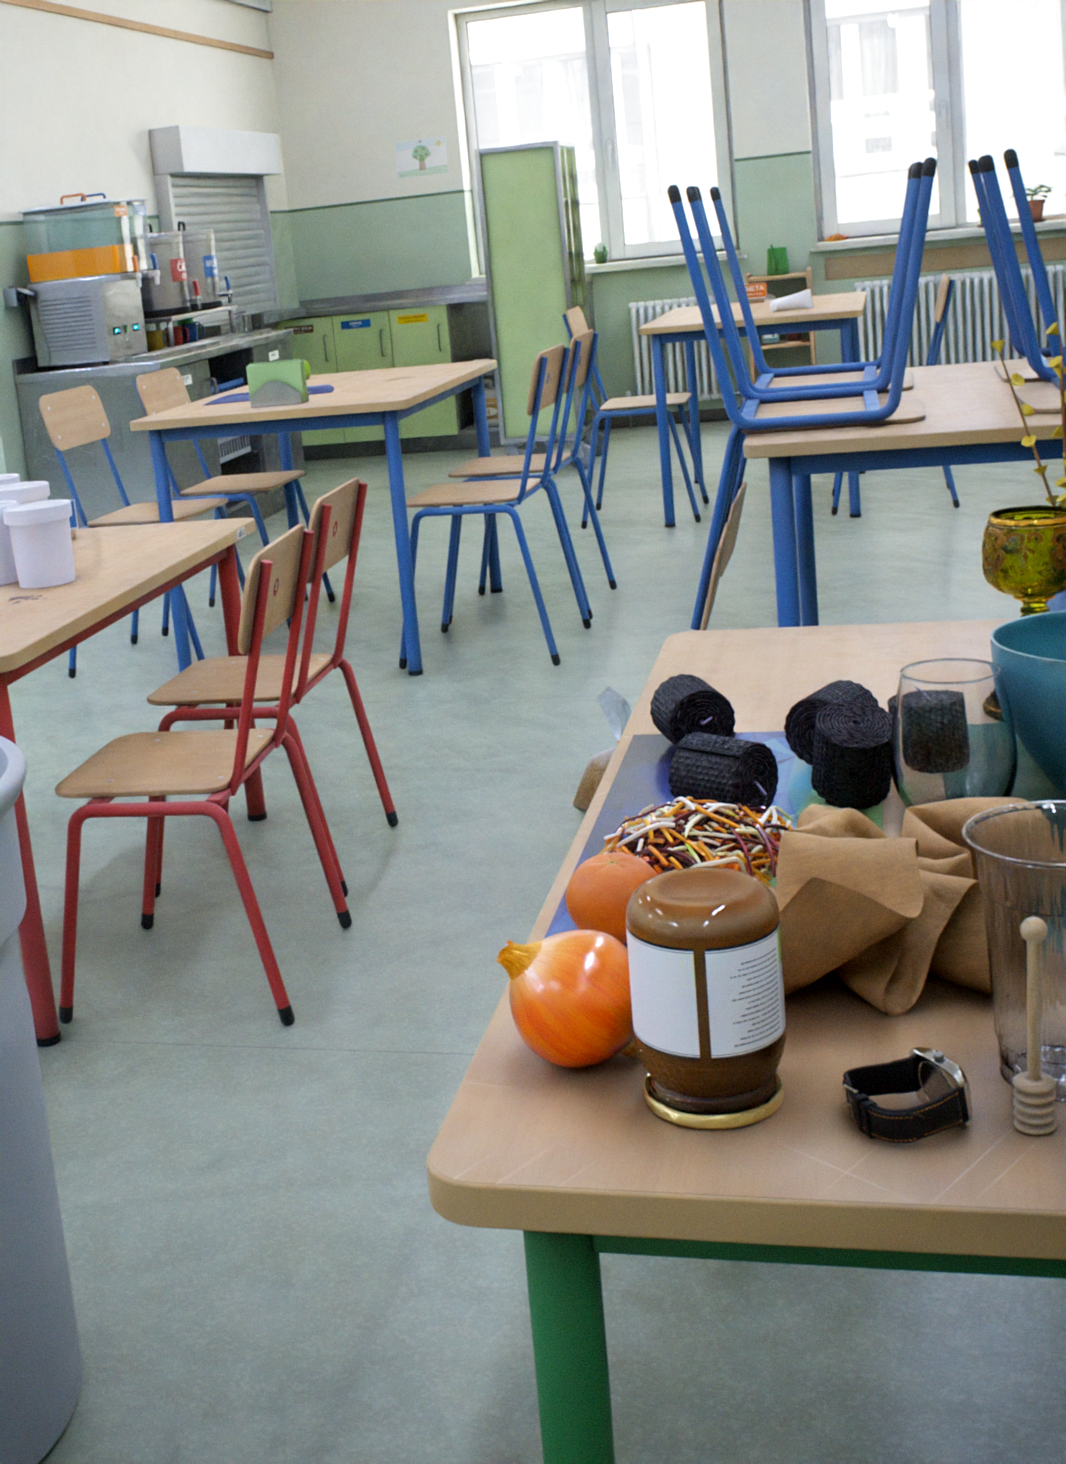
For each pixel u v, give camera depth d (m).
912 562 5.673
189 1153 2.414
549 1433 0.959
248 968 3.025
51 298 7.013
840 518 6.578
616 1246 0.928
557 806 3.686
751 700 1.696
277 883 3.419
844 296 7.265
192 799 4.015
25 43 7.242
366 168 10.227
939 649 1.804
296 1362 1.928
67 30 7.630
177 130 8.396
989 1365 1.786
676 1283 1.993
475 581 6.151
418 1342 1.939
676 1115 0.919
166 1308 2.056
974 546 5.814
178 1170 2.372
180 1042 2.765
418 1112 2.458
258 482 5.762
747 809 1.274
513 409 8.633
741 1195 0.849
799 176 9.546
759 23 9.429
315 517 3.199
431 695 4.691
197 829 3.798
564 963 0.973
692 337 6.601
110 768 2.931
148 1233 2.223
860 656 1.811
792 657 1.837
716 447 8.882
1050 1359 1.783
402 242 10.263
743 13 9.442
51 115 7.449
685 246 3.164
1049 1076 0.874
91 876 3.575
